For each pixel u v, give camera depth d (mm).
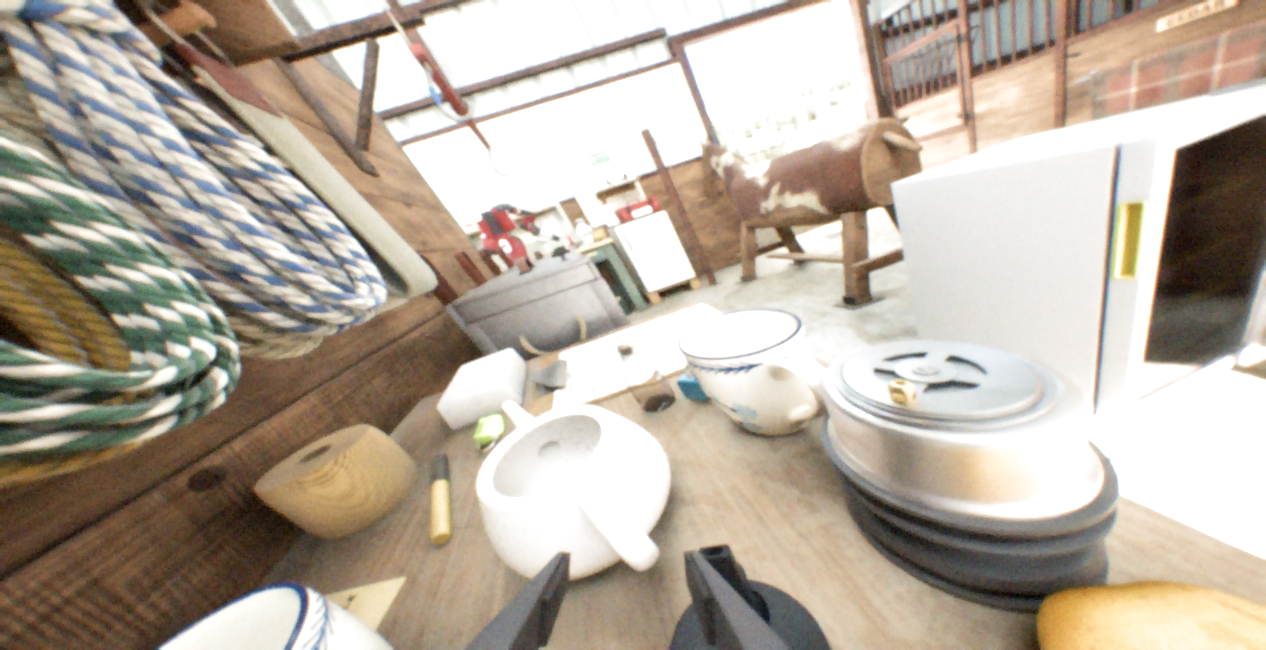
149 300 176
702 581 88
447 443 419
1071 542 112
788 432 250
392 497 325
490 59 2822
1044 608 106
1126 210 629
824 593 156
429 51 2674
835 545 174
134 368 173
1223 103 633
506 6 2713
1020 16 3502
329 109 1010
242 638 150
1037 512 109
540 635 77
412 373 647
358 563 270
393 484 328
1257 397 786
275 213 310
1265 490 631
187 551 262
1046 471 105
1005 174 744
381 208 944
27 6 197
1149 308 696
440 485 317
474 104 2917
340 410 456
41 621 196
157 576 242
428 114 2859
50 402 130
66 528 221
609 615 176
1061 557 127
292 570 287
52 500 222
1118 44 2065
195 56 328
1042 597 128
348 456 307
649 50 2996
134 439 151
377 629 210
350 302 287
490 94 2889
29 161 158
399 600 225
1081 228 690
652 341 516
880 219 3585
